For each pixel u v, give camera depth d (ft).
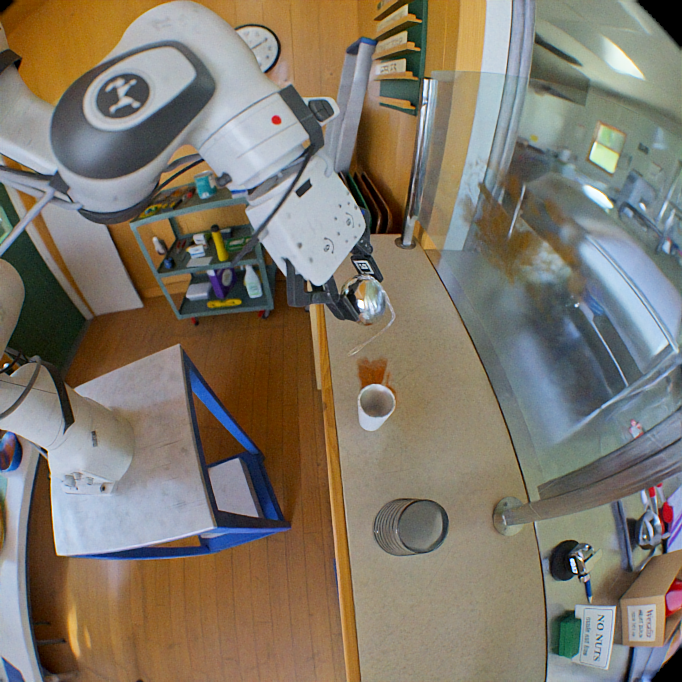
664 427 0.274
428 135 1.408
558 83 4.635
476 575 0.792
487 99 1.120
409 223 2.022
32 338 4.056
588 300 1.568
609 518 0.765
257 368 5.077
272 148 0.531
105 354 5.374
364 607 0.766
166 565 2.867
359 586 0.826
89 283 5.460
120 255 5.364
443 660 0.554
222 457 4.033
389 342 1.570
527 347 1.506
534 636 0.509
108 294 5.833
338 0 1.904
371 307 1.001
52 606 1.677
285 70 2.960
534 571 0.735
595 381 1.314
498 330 1.598
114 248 4.949
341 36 2.491
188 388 1.656
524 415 1.227
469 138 1.381
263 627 2.420
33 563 2.105
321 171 0.701
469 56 0.892
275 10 2.002
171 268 4.558
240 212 5.114
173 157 3.894
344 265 2.030
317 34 2.450
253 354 5.279
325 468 3.935
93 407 1.110
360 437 1.234
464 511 0.983
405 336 1.595
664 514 0.575
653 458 0.286
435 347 1.540
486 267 2.042
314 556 3.124
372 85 2.574
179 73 0.293
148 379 1.595
